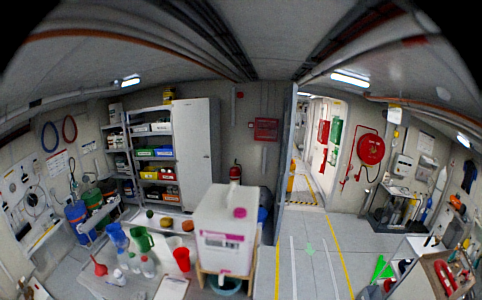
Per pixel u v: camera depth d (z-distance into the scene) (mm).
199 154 2409
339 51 478
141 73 1264
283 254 2233
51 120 1354
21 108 363
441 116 550
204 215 646
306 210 3119
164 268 975
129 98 2585
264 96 2329
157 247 1120
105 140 2582
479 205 825
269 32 573
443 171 1910
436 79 290
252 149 2773
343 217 2927
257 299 1682
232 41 698
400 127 2022
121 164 2852
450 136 1390
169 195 2964
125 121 2424
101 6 121
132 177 2767
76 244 2081
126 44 522
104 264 933
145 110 2222
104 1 129
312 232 2600
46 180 1492
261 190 2782
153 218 1447
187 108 2104
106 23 213
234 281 900
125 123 2336
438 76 248
